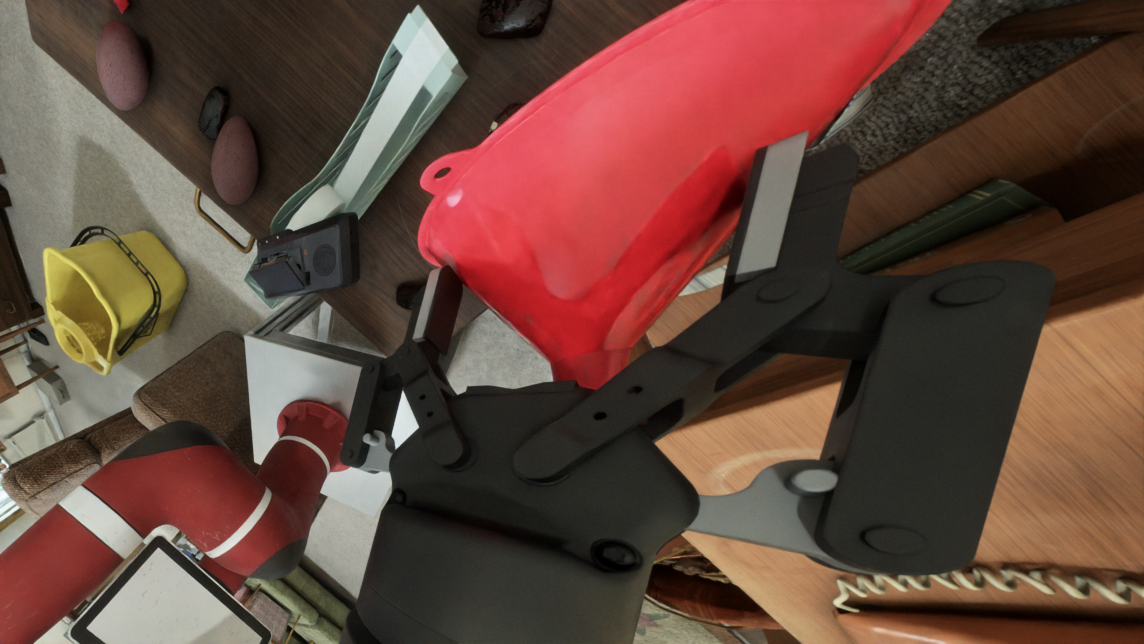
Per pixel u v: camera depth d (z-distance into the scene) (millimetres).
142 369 1959
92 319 1395
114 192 1179
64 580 306
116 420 1079
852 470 59
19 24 958
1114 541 214
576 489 89
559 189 97
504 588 80
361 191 342
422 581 93
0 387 2351
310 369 583
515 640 78
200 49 339
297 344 587
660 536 77
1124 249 189
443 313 144
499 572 81
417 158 303
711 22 71
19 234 1714
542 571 77
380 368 154
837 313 66
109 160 1100
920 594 285
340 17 272
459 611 84
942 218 345
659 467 78
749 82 75
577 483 89
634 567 79
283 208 297
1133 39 269
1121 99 284
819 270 66
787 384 275
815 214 70
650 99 80
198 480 381
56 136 1155
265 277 307
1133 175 299
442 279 140
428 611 89
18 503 876
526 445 94
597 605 75
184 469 376
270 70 319
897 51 82
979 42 363
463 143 281
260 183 394
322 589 2367
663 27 74
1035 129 307
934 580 274
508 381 871
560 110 88
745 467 293
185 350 1587
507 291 125
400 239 353
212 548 403
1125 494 201
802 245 71
